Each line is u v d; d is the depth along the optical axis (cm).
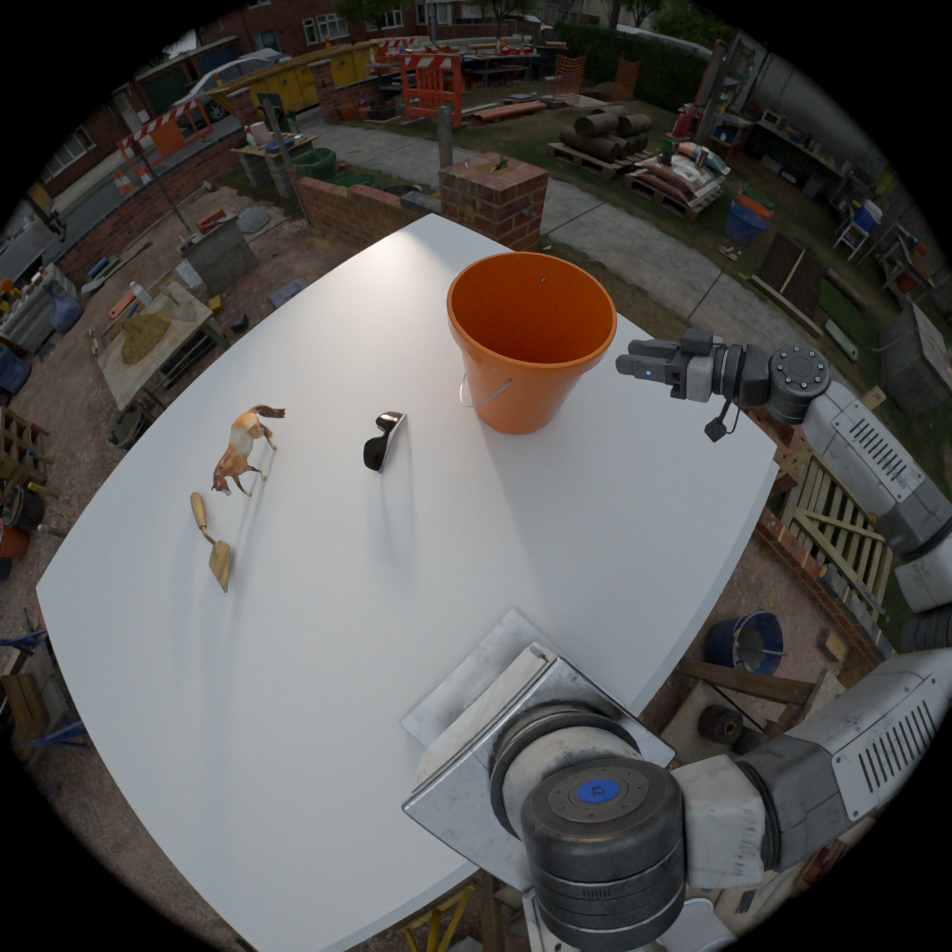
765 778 13.0
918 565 15.3
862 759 10.0
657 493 66.0
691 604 58.6
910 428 170.4
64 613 55.4
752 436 70.5
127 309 212.0
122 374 110.0
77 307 215.1
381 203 161.2
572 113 351.3
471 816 27.7
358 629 58.2
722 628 122.2
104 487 67.4
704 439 70.1
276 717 52.1
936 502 14.6
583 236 220.5
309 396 74.1
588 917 10.7
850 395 22.3
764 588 137.7
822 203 329.5
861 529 135.3
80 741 103.1
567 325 59.9
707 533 63.1
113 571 60.1
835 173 260.1
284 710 52.7
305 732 51.5
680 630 57.0
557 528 64.0
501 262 52.0
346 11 701.8
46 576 58.3
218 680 53.8
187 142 385.2
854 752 10.6
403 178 255.4
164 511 65.3
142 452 70.6
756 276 208.8
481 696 44.5
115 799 94.1
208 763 47.4
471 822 27.4
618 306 194.9
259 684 54.1
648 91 411.5
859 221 212.3
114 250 258.1
